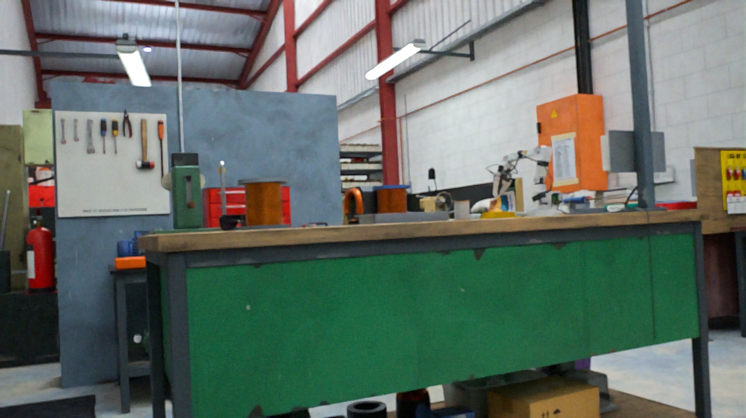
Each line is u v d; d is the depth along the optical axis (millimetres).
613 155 1933
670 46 5124
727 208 3999
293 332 1440
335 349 1483
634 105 1965
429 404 2143
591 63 5954
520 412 1823
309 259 1461
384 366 1537
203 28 16777
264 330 1411
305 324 1454
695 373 2058
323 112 4195
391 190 1944
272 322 1420
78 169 3512
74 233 3504
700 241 2055
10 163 4499
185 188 1840
